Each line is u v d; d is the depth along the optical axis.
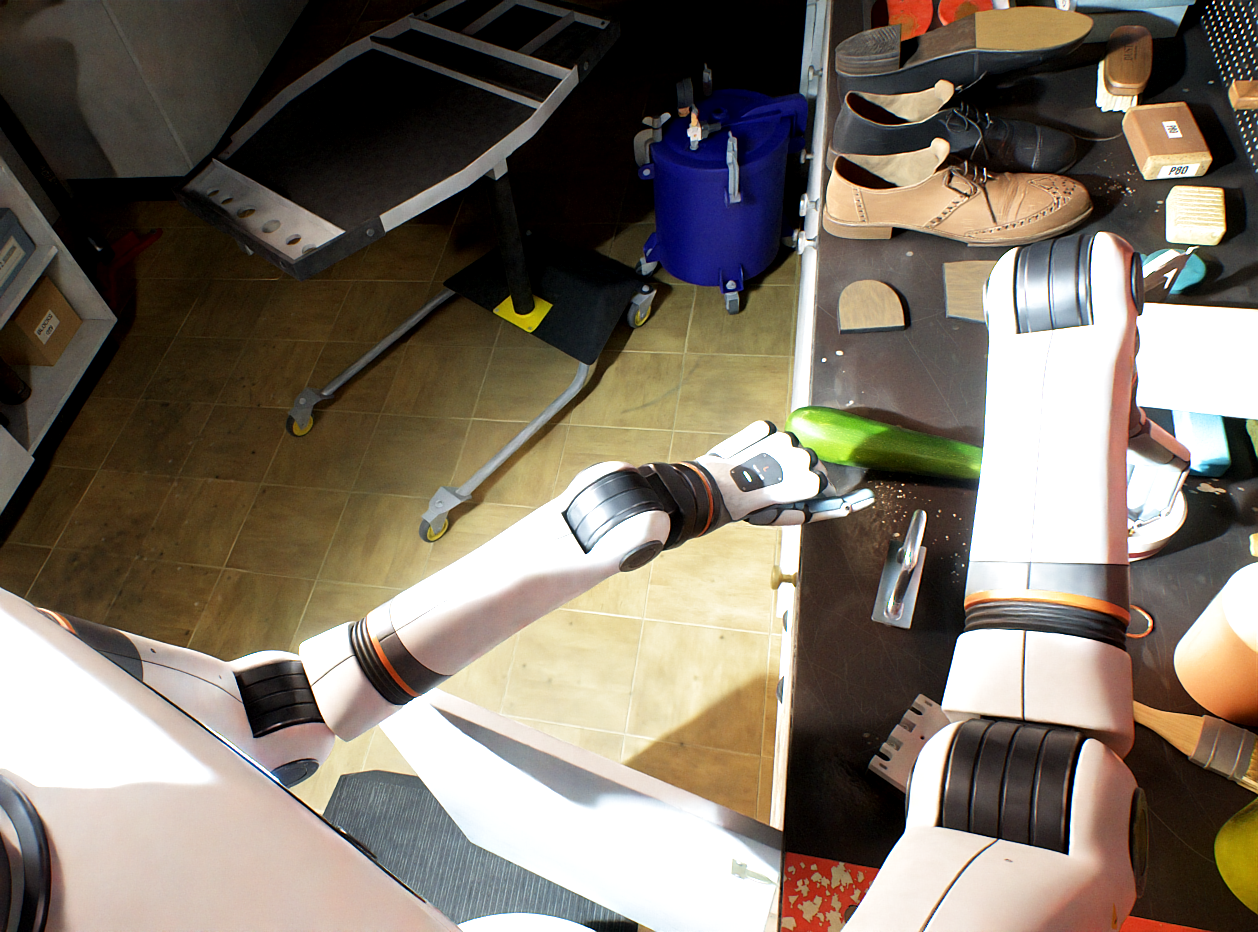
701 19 2.982
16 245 2.221
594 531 0.642
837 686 0.761
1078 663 0.441
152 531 2.161
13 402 2.344
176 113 2.730
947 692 0.482
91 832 0.238
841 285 1.023
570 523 0.666
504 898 1.518
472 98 1.635
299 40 3.467
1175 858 0.642
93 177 2.971
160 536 2.147
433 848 1.590
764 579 1.767
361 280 2.551
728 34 2.896
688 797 0.767
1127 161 1.045
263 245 1.455
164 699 0.300
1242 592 0.634
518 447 2.003
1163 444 0.587
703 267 2.139
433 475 2.087
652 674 1.700
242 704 0.649
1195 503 0.791
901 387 0.925
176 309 2.645
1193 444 0.798
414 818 1.628
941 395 0.909
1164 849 0.646
